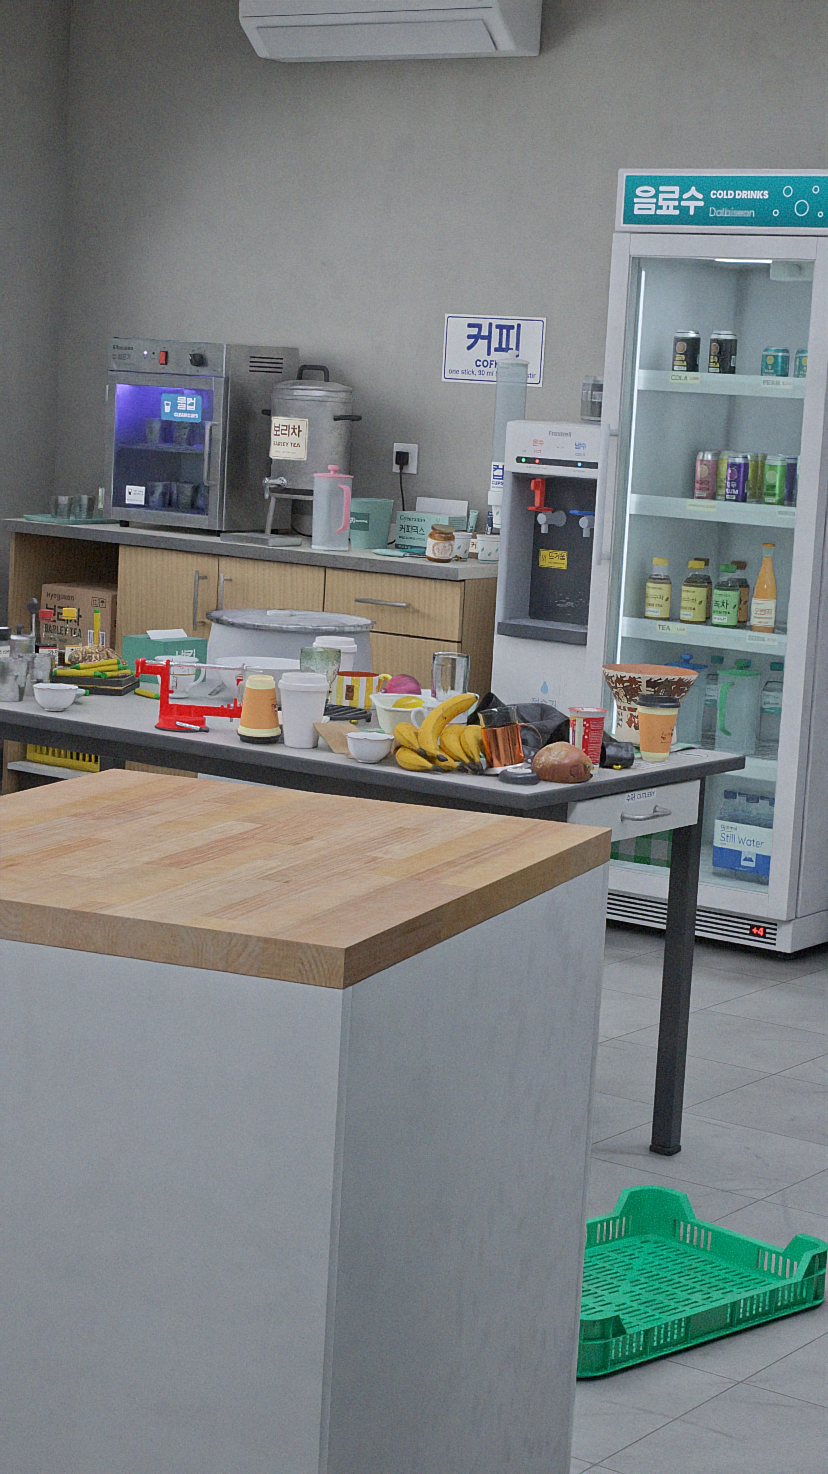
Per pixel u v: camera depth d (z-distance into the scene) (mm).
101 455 8815
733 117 7363
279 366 8134
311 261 8248
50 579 8531
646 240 6744
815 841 6746
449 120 7909
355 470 8214
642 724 4786
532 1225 2932
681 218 6681
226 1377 2447
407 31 7733
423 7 7652
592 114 7623
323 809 3076
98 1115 2468
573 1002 2987
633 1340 3930
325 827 2958
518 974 2801
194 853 2761
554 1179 2989
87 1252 2488
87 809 2989
